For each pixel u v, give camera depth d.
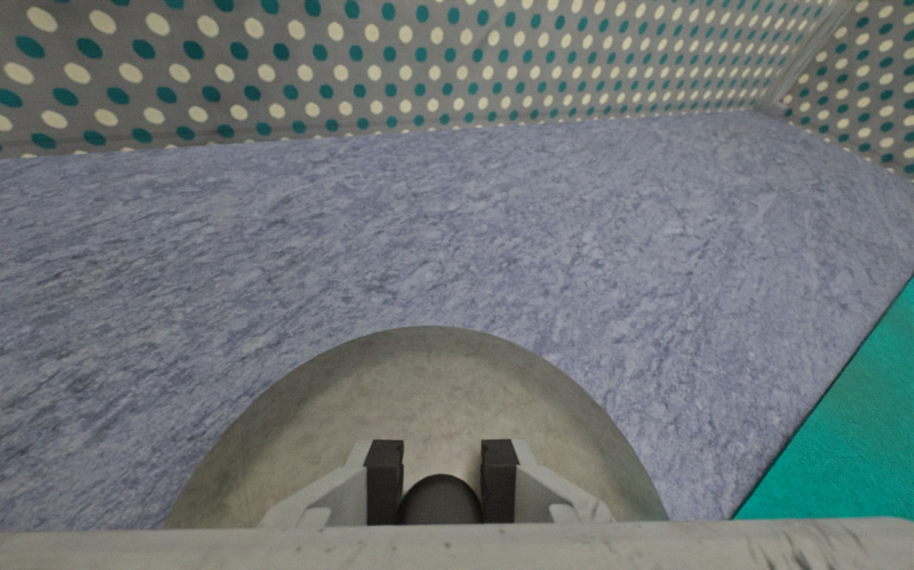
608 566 0.053
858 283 0.267
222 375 0.155
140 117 0.245
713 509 0.145
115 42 0.213
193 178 0.244
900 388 0.198
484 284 0.214
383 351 0.153
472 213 0.261
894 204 0.373
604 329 0.202
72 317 0.164
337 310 0.186
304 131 0.296
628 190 0.316
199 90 0.247
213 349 0.163
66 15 0.198
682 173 0.354
